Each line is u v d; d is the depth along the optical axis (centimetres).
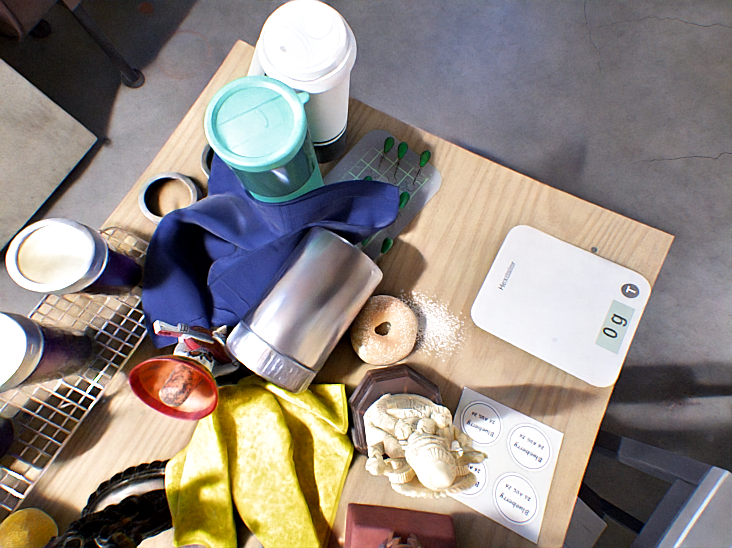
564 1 162.3
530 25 160.0
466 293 47.2
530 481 42.4
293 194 38.0
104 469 42.7
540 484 42.3
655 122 149.8
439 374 44.9
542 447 43.1
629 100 152.0
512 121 150.3
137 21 159.4
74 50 155.9
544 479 42.5
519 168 145.7
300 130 31.5
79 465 42.8
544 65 155.8
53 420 43.8
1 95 112.3
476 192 50.4
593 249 48.6
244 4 162.0
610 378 43.3
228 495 38.9
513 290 45.5
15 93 114.7
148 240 48.6
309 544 38.8
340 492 41.8
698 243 138.9
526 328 44.5
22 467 42.8
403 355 43.3
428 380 43.6
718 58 155.5
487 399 44.2
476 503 41.9
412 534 37.7
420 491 24.3
